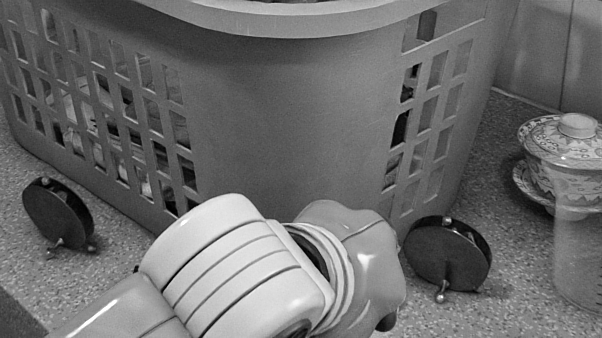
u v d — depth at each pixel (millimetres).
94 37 1151
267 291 427
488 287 791
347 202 745
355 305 527
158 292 441
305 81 667
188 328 434
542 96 1099
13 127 1009
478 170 965
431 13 1193
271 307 423
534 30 1085
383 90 711
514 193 925
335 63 664
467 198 917
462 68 928
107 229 872
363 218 557
